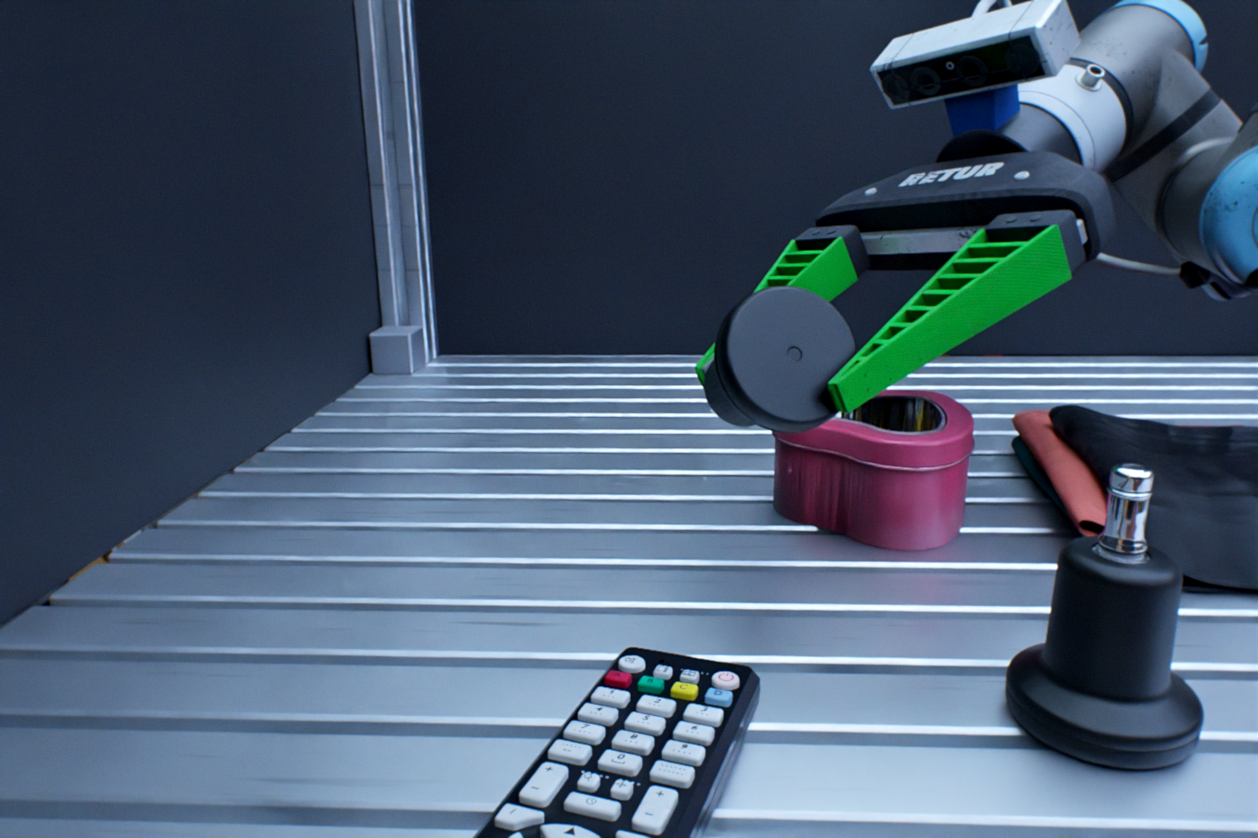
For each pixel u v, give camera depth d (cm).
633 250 82.9
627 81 79.0
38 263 38.7
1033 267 35.3
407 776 27.4
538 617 36.8
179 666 33.5
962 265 36.5
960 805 25.9
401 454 57.5
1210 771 27.2
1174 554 38.6
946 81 42.3
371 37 75.3
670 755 25.3
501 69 79.2
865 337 84.0
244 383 56.7
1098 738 27.1
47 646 35.1
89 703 31.3
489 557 42.4
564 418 65.0
